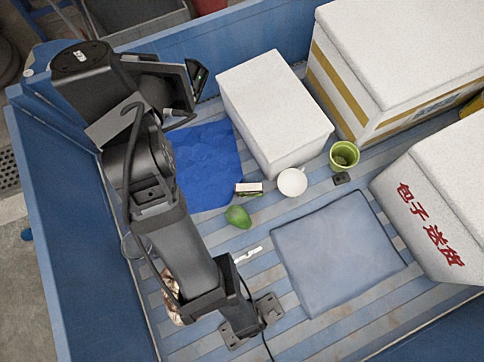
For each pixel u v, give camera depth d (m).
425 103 0.718
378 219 0.824
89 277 0.596
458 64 0.639
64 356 0.461
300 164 0.862
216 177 0.875
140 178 0.267
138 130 0.264
